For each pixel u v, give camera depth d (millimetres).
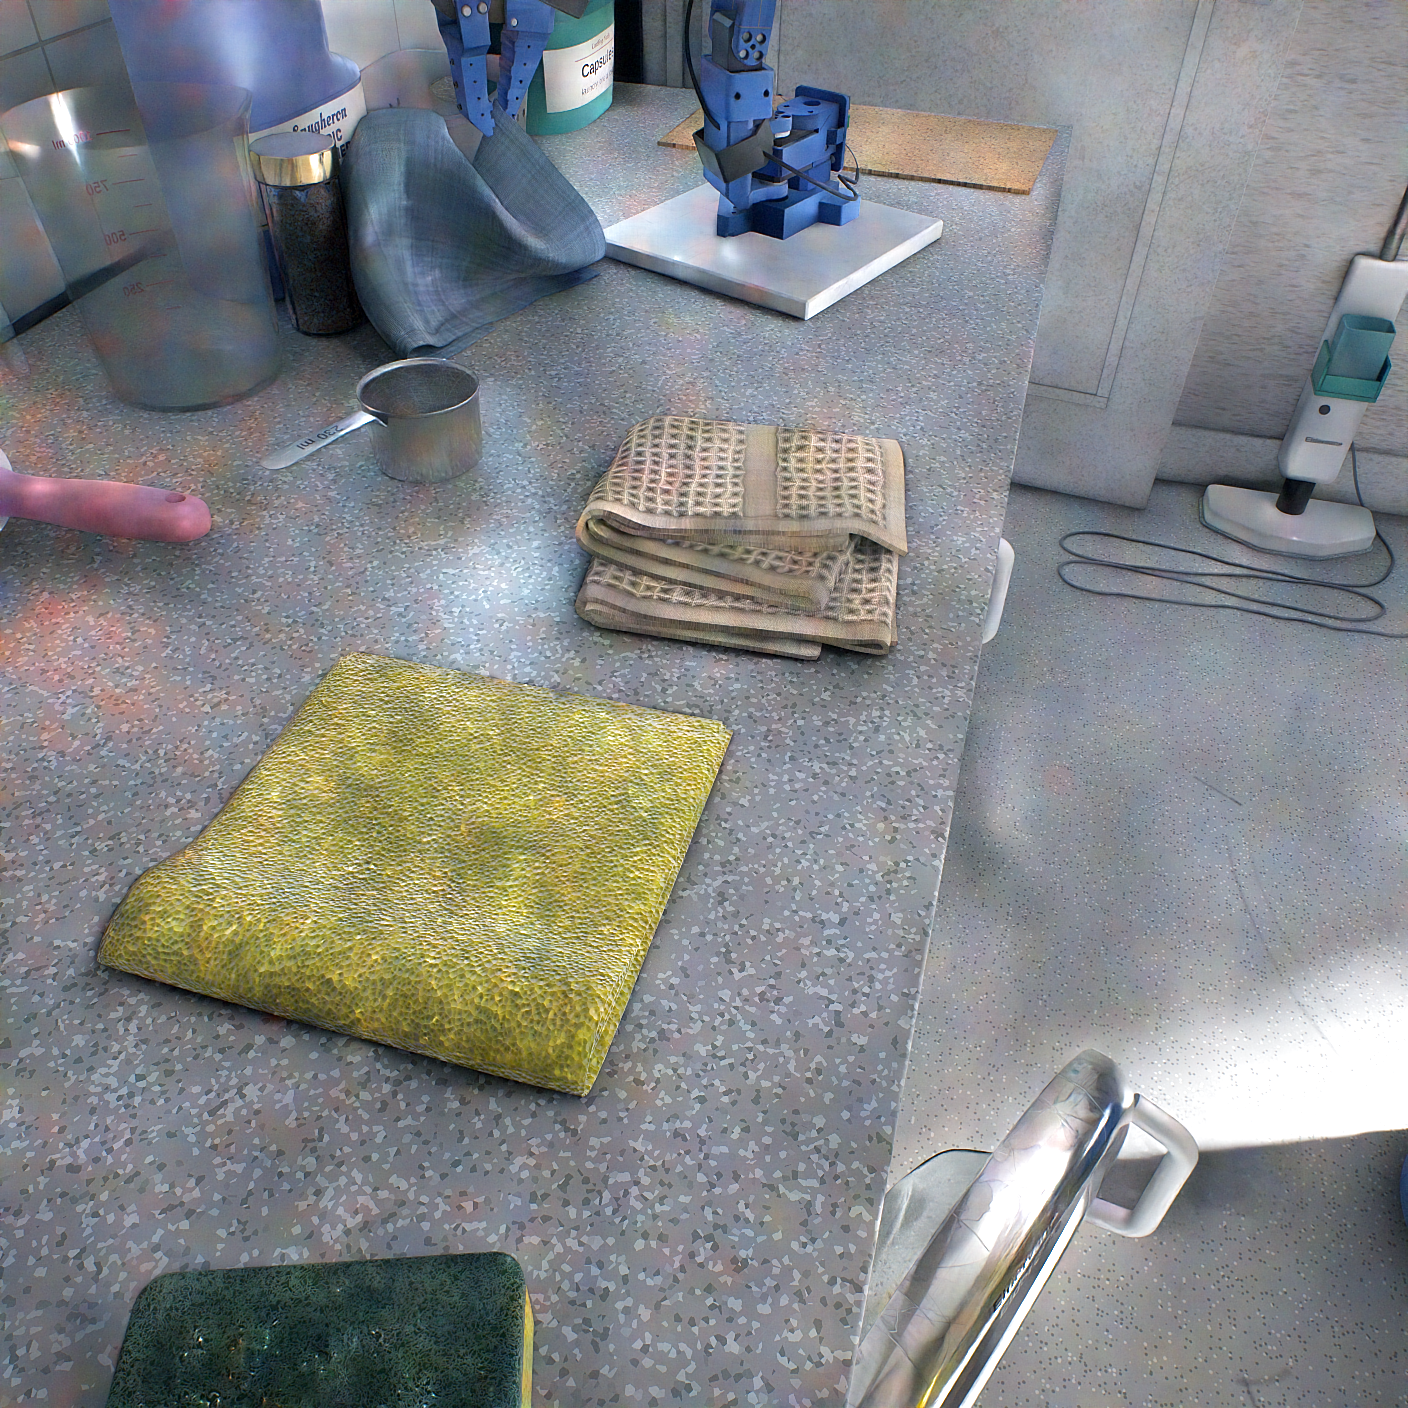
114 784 457
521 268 763
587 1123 356
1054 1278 1210
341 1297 287
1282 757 1783
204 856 419
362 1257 326
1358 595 2091
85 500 541
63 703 491
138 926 390
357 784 451
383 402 639
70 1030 377
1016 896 1578
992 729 1819
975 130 1072
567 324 767
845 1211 337
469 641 525
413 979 372
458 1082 366
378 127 706
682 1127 356
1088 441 2226
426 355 726
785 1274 324
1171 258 1971
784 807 453
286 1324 283
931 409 690
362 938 383
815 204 858
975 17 1858
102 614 536
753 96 770
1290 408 2221
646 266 831
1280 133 1937
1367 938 1535
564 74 1022
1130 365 2107
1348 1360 1156
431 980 371
